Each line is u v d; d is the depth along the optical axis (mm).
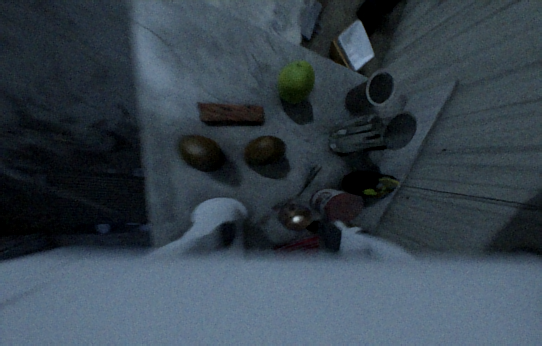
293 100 239
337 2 346
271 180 322
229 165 281
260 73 238
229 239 81
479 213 237
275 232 387
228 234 79
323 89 278
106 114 805
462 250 249
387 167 372
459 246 253
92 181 899
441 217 278
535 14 211
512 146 216
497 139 229
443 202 278
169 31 190
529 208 198
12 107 699
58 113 751
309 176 348
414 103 331
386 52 432
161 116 222
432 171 299
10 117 709
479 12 264
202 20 195
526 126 207
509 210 212
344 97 297
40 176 821
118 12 683
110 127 831
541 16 207
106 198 955
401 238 337
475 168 246
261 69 236
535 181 196
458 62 282
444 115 292
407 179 340
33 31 636
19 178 802
